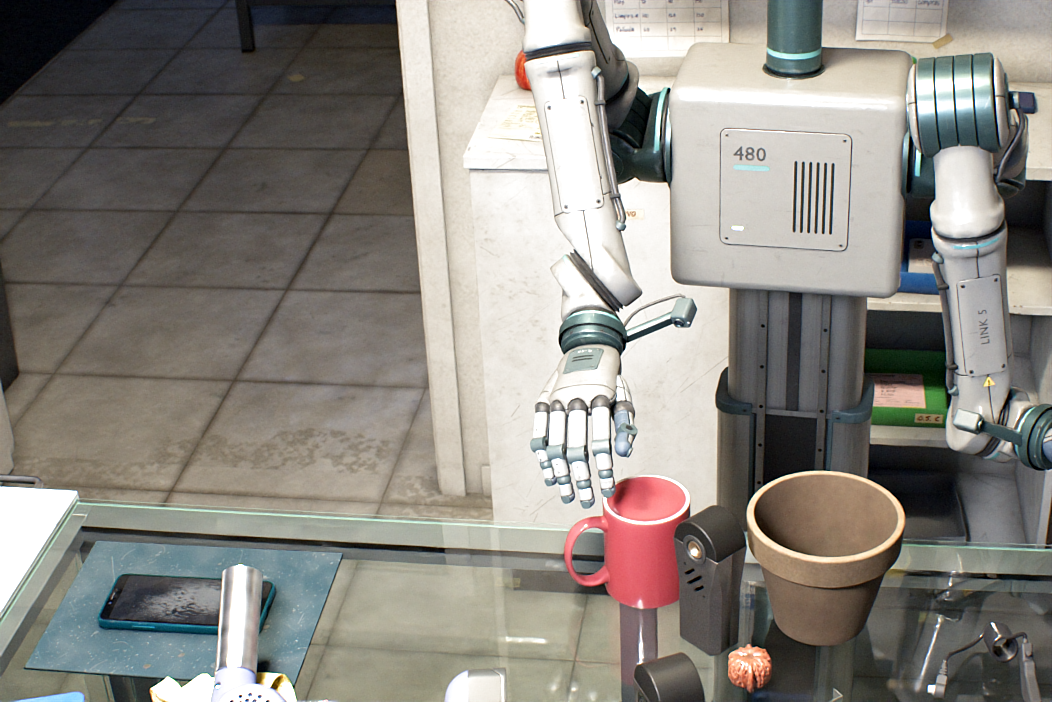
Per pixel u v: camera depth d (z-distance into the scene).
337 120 5.246
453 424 3.330
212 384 3.855
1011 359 1.635
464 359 3.269
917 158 1.788
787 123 1.797
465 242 3.143
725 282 1.909
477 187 2.685
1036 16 2.764
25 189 4.912
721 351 2.762
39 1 6.554
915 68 1.546
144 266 4.413
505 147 2.674
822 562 1.425
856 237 1.843
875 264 1.853
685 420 2.838
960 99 1.502
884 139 1.779
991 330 1.609
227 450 3.606
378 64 5.675
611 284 1.637
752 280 1.899
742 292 2.129
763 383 2.175
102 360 3.981
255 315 4.140
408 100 3.008
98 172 4.991
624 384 1.569
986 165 1.534
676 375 2.798
